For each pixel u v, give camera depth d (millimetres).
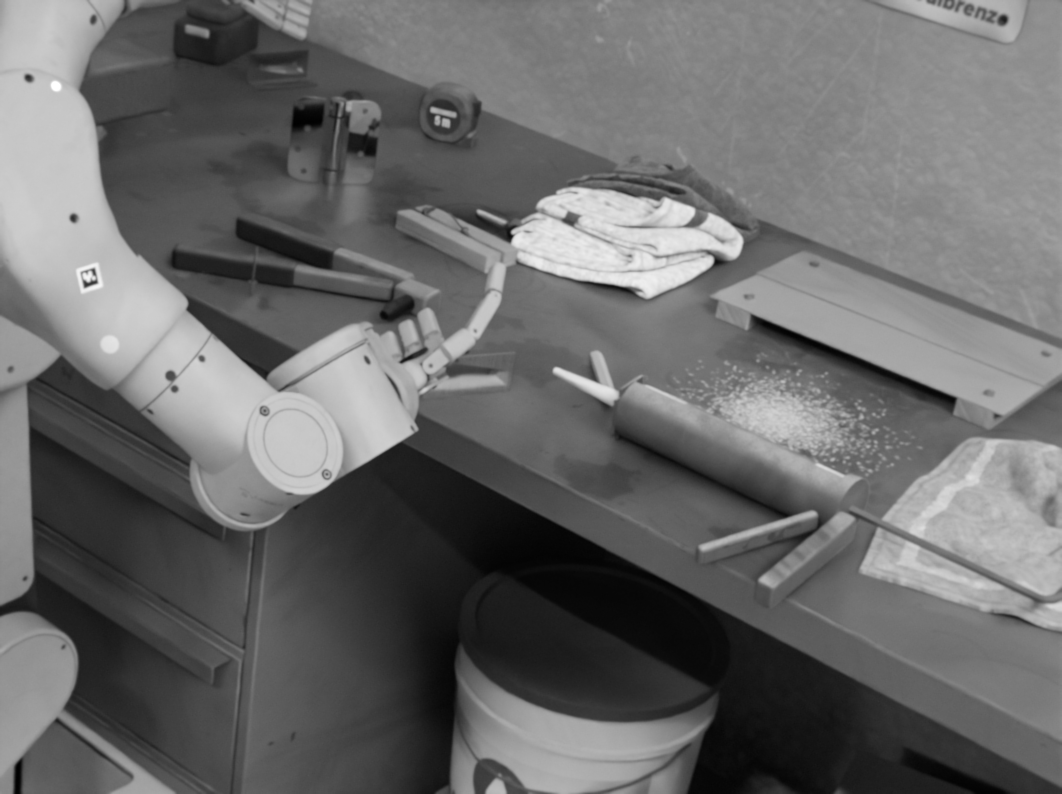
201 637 2167
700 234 2187
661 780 2177
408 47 2685
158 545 2171
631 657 2191
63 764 2214
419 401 1838
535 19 2537
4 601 1926
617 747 2120
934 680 1542
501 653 2163
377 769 2406
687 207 2186
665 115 2450
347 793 2373
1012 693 1532
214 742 2204
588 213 2195
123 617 2204
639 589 2321
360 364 1480
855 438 1894
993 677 1549
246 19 2669
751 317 2085
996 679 1547
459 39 2625
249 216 2113
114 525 2212
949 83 2198
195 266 2025
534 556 2507
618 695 2122
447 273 2116
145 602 2214
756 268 2250
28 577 1938
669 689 2145
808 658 2539
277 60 2596
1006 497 1811
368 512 2180
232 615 2122
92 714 2343
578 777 2139
